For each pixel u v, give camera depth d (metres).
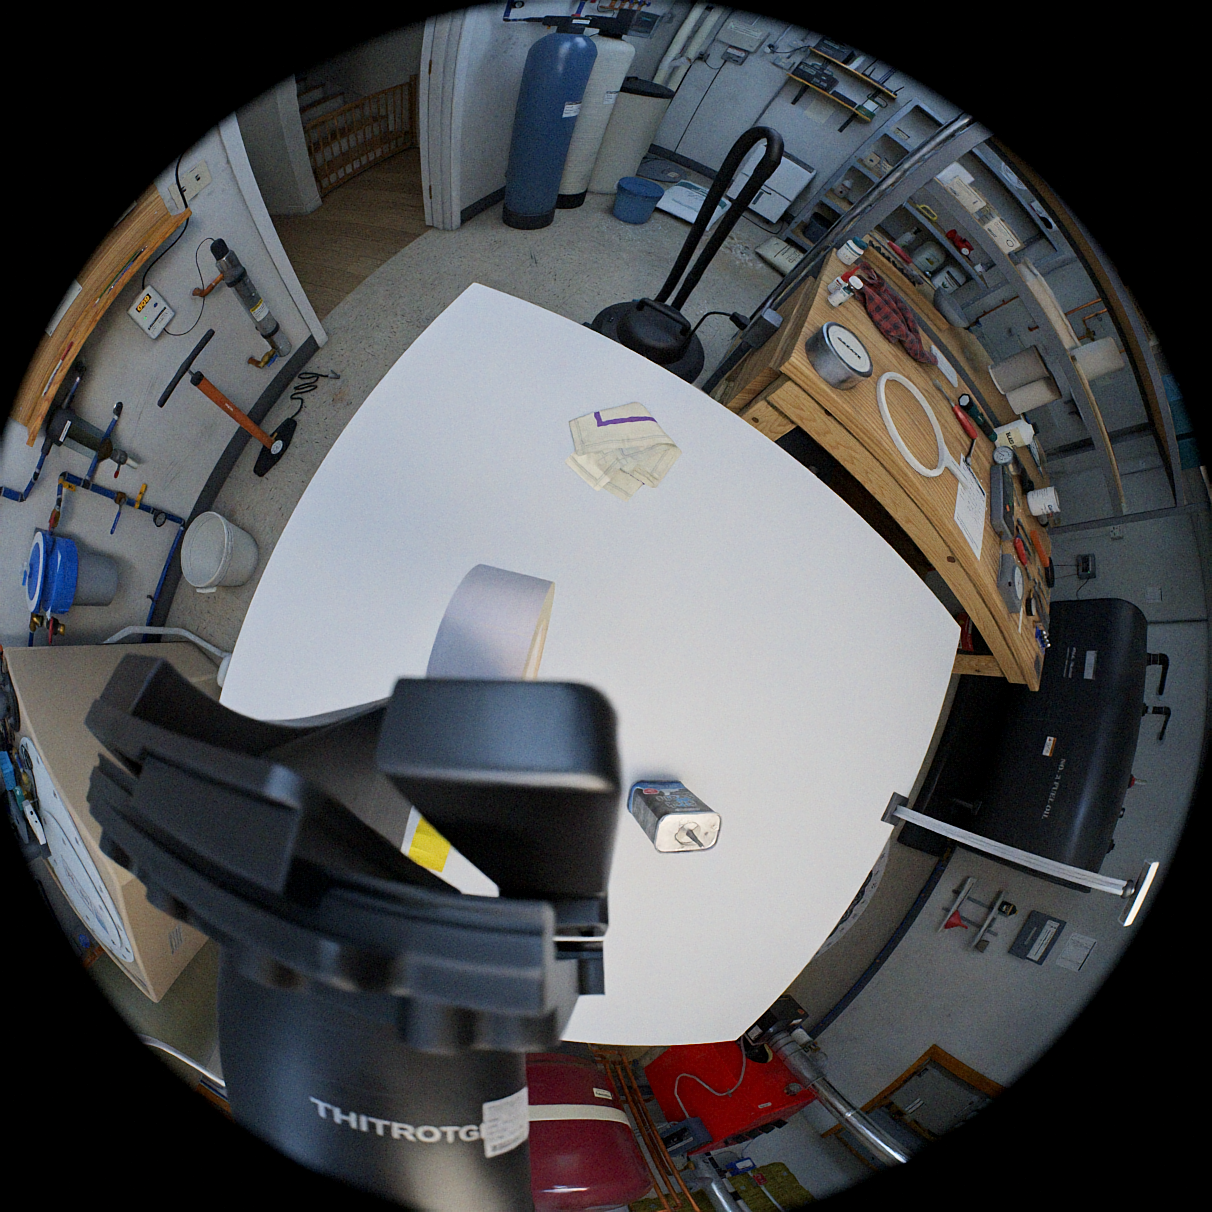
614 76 0.457
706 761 0.495
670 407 0.498
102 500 0.452
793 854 0.526
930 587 1.751
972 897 1.370
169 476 0.737
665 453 0.479
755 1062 0.974
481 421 0.446
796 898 0.530
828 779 0.540
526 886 0.058
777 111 0.748
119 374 0.306
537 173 0.959
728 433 0.516
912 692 0.590
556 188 1.102
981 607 0.706
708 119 1.044
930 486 0.573
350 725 0.088
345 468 0.409
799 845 0.529
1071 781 0.805
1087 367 0.317
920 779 1.727
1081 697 0.924
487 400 0.448
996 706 1.964
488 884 0.431
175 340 0.451
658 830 0.366
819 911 0.543
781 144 0.340
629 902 0.468
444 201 1.046
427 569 0.430
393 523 0.422
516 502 0.453
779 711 0.520
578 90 0.490
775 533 0.526
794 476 0.538
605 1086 0.688
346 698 0.405
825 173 1.116
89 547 0.447
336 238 1.107
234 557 0.931
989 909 1.172
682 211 1.430
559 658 0.459
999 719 1.906
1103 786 0.587
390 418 0.421
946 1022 0.780
